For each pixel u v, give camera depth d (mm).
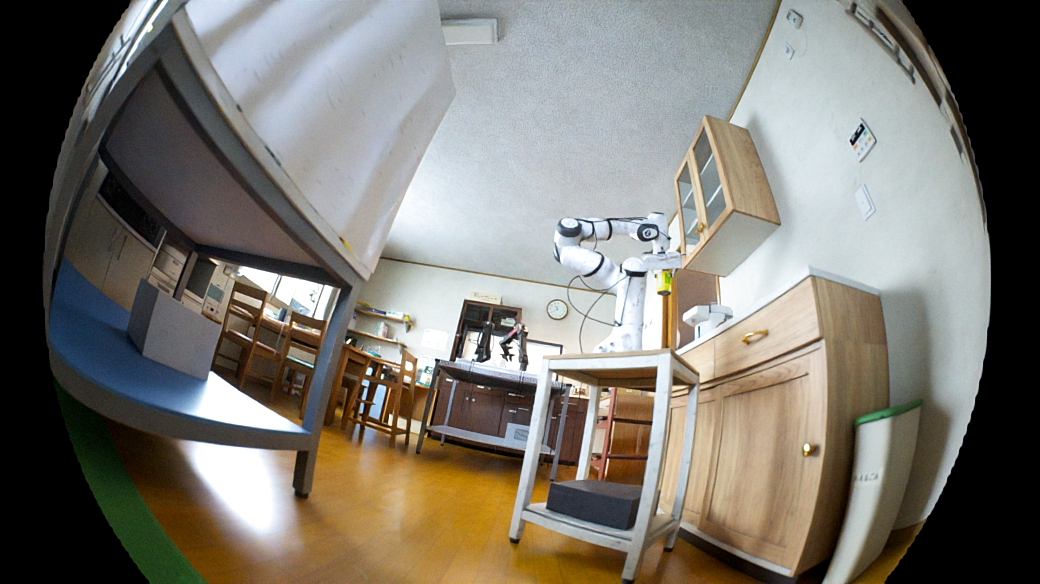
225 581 155
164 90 263
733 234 1371
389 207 1098
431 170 2905
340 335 928
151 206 779
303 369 2100
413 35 936
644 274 1116
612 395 1845
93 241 441
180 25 155
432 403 4011
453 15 1485
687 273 3692
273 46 408
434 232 3968
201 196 668
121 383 197
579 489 865
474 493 1456
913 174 331
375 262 1060
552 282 4661
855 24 345
